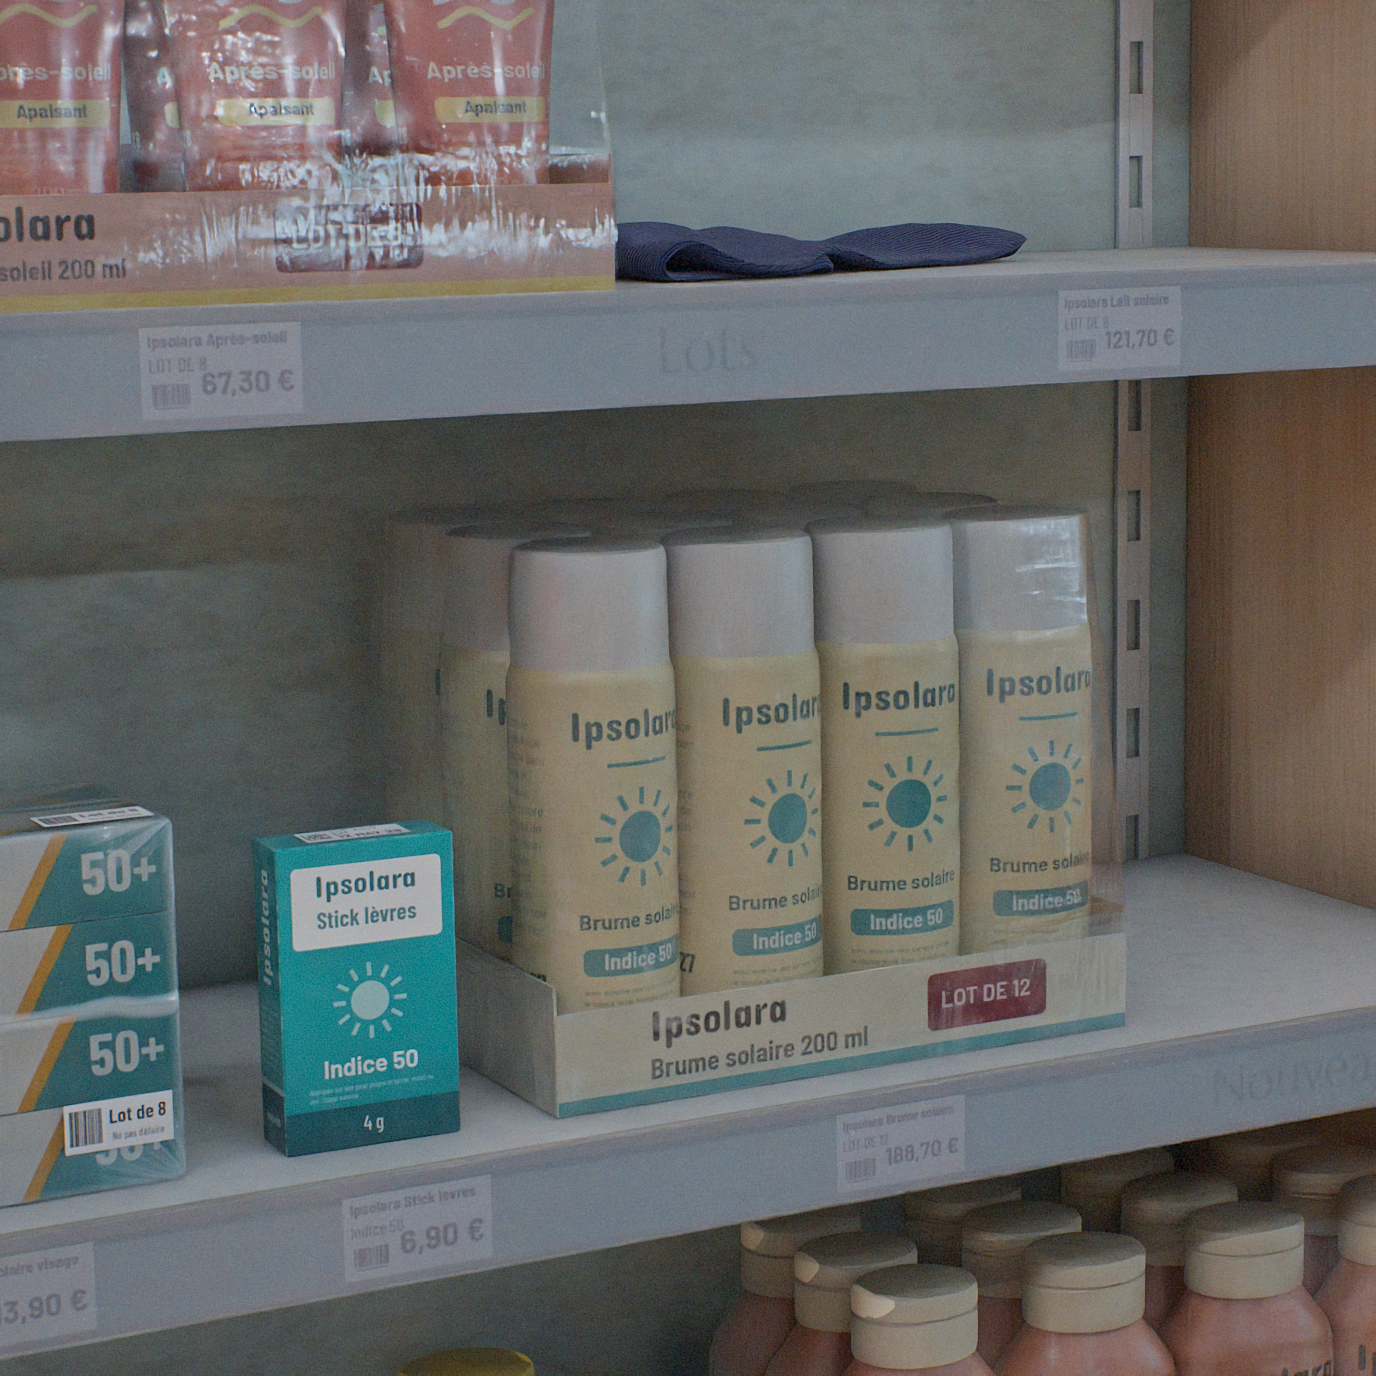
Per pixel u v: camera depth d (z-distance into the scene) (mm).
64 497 1265
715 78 1369
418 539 1213
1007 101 1435
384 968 1091
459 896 1189
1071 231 1460
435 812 1226
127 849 1042
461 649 1173
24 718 1270
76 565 1271
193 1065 1199
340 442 1314
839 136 1399
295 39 1048
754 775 1145
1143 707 1509
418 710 1221
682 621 1146
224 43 1040
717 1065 1151
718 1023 1149
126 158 1121
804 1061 1168
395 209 1062
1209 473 1490
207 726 1305
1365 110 1371
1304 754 1446
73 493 1266
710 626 1140
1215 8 1456
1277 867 1471
